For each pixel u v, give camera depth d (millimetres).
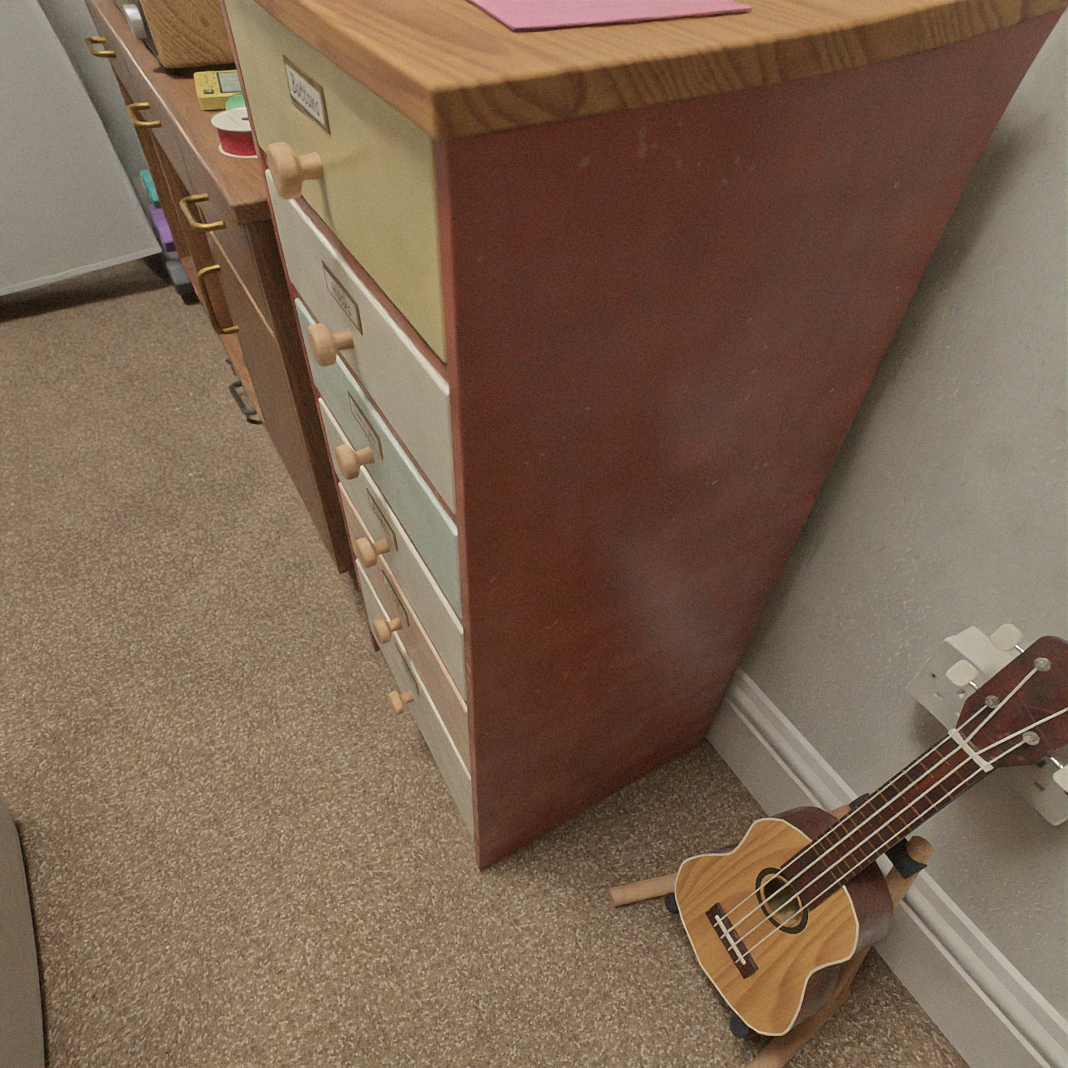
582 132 317
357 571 1022
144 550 1326
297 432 933
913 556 661
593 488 499
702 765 1053
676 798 1018
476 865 950
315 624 1215
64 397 1646
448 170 299
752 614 820
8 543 1332
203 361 1760
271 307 768
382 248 409
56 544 1332
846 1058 820
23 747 1055
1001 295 518
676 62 311
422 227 345
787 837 691
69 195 1733
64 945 882
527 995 851
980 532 595
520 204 325
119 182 1764
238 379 1711
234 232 794
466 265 331
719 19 349
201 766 1038
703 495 583
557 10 347
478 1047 816
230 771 1034
